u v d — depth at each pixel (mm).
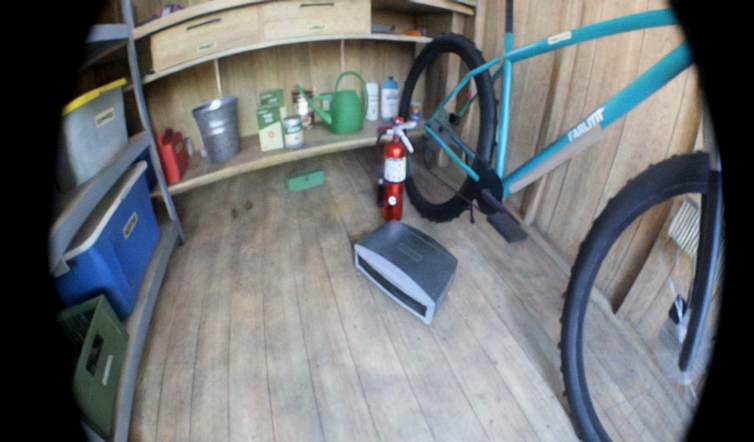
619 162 707
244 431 535
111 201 533
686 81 377
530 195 1194
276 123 1217
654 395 528
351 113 1390
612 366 652
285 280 933
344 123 1406
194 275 907
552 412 583
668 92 449
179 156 1034
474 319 838
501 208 711
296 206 1305
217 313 790
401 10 1429
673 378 308
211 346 695
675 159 288
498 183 760
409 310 863
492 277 984
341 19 1016
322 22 988
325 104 1516
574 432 528
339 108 1361
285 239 1107
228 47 854
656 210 584
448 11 1234
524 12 940
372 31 1167
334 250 1069
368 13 1049
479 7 1061
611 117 423
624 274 746
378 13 1446
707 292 209
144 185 772
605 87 689
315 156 1791
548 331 789
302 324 800
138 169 706
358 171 1619
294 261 1010
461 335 793
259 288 894
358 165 1686
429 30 1484
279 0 866
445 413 614
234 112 1143
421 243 979
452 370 705
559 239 1061
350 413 609
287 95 1543
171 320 734
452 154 932
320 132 1462
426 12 1413
